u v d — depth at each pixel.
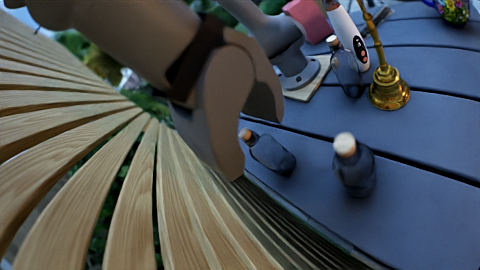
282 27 0.237
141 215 0.133
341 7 0.147
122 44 0.067
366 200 0.122
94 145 0.184
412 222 0.067
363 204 0.122
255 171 0.283
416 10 0.121
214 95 0.098
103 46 0.066
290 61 0.282
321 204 0.162
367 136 0.159
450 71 0.065
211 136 0.106
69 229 0.051
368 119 0.168
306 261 0.230
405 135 0.115
